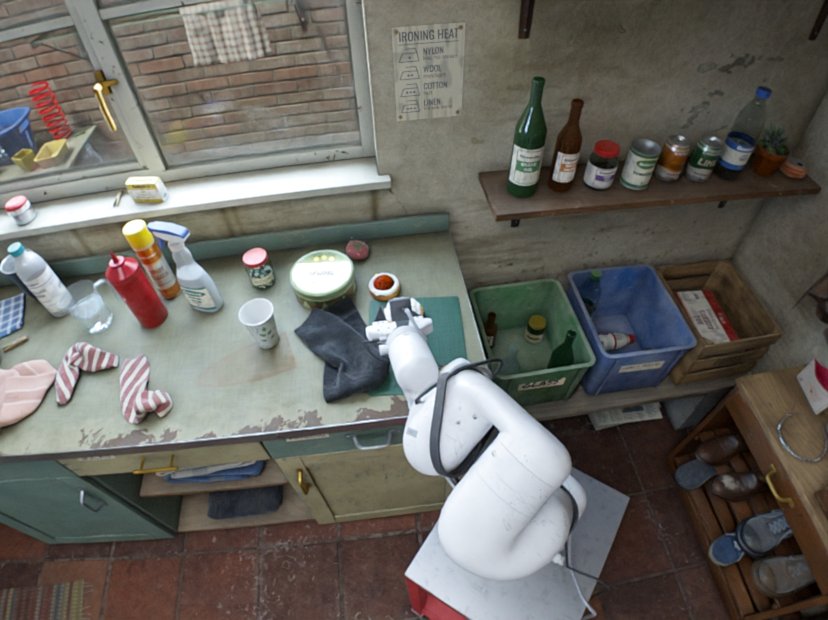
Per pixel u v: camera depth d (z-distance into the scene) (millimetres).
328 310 1179
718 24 997
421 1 918
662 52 1045
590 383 1505
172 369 1097
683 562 1537
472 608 872
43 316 1227
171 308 1225
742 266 1608
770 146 1157
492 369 1371
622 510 977
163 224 1029
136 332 1176
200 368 1096
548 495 479
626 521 1650
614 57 1047
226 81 2492
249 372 1084
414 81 1047
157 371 1095
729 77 1105
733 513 1567
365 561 1611
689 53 1050
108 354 1106
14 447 969
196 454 1082
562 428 1908
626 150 1254
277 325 1172
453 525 486
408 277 1260
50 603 1506
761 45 1041
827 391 1172
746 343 1403
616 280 1619
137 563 1612
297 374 1076
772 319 1431
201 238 1315
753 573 1225
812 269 1300
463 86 1070
